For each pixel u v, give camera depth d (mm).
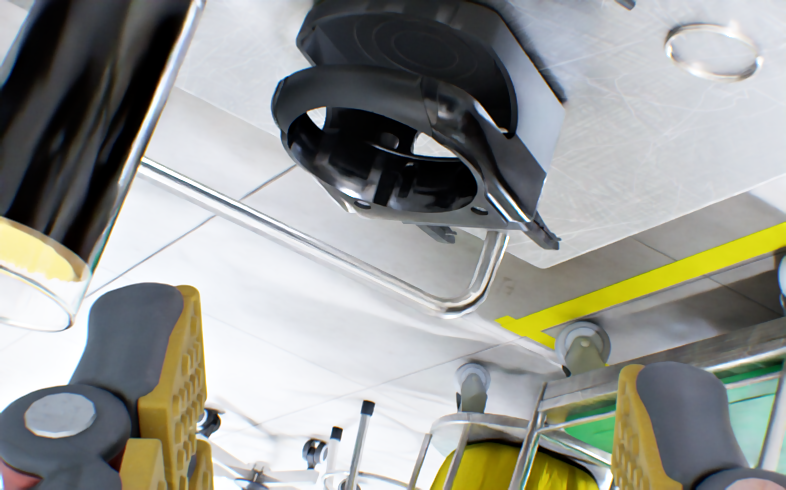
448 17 578
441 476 3353
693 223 2576
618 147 650
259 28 648
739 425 2693
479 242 2873
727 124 610
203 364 222
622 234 718
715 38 562
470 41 605
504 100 638
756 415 2632
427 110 567
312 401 3981
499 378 3459
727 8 545
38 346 4239
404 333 3382
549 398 2980
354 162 636
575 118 639
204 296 3533
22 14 2600
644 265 2763
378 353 3537
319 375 3787
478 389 3384
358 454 3816
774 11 539
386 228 2934
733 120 607
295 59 662
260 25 645
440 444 3457
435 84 568
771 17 542
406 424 3929
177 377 203
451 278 3053
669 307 2886
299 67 667
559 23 582
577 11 572
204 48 676
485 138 581
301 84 586
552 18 581
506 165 594
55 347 4203
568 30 585
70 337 4086
